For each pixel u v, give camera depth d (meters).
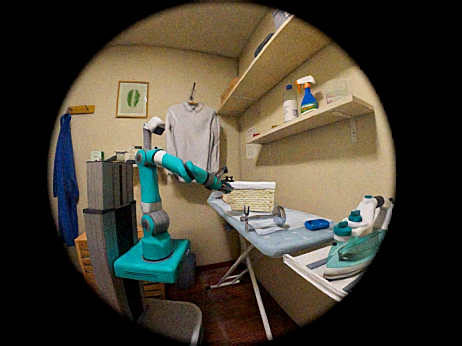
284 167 1.014
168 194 1.497
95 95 1.282
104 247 0.558
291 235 0.465
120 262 0.591
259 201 0.737
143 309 0.758
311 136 0.794
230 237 1.690
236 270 1.594
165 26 1.191
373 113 0.482
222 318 0.984
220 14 1.098
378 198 0.308
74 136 1.234
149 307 0.810
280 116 1.038
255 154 1.379
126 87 1.362
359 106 0.460
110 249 0.584
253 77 0.974
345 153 0.615
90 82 1.258
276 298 1.060
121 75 1.349
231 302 1.145
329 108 0.513
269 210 0.723
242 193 0.765
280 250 0.389
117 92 1.331
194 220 1.573
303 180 0.857
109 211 0.596
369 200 0.297
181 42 1.423
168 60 1.480
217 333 0.848
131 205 0.761
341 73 0.590
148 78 1.427
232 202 0.783
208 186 0.649
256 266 1.374
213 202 1.005
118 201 0.666
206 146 1.410
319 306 0.681
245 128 1.572
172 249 0.732
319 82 0.715
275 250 0.386
